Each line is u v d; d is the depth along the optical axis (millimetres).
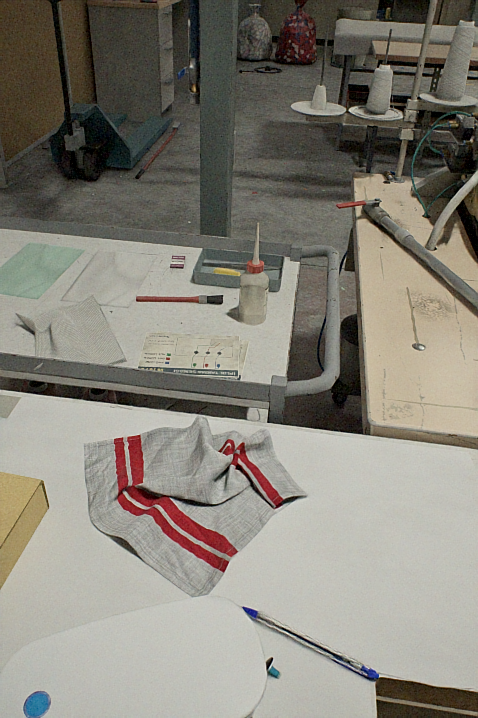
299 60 7114
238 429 787
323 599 591
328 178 3899
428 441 797
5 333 907
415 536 657
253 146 4411
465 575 619
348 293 2659
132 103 4766
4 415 791
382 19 10426
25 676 462
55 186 3590
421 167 4161
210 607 515
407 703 549
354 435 788
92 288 1028
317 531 658
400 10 10586
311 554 633
